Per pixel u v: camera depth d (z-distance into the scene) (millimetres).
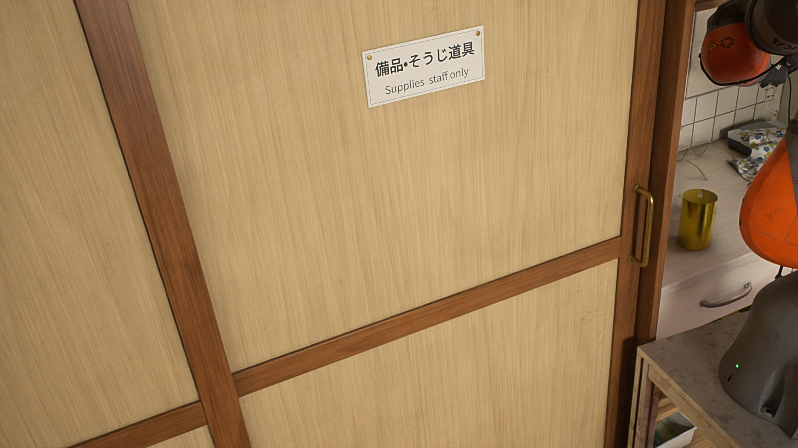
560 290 1395
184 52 902
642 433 1561
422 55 1045
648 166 1340
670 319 1612
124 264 953
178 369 1060
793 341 1216
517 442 1548
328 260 1132
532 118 1183
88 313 961
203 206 1002
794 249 1139
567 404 1565
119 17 815
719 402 1327
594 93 1217
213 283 1062
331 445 1312
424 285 1240
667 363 1430
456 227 1215
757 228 1171
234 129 973
